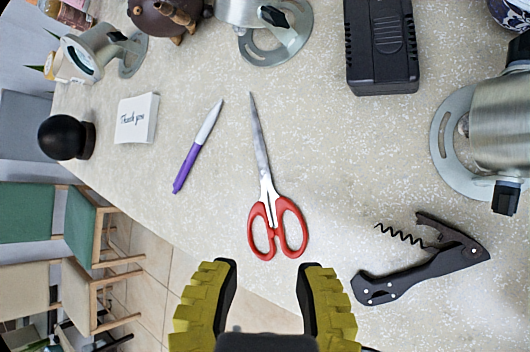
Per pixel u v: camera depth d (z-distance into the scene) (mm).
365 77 199
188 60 348
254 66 292
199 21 344
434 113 201
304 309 122
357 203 232
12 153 1227
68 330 1868
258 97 287
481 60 182
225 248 300
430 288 196
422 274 189
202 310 100
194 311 98
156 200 365
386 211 219
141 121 370
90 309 1448
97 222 1391
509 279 166
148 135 366
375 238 222
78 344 1969
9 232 1269
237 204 294
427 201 202
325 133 249
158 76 380
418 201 206
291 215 262
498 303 168
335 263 238
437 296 192
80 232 1393
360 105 233
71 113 568
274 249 265
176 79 357
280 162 270
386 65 192
